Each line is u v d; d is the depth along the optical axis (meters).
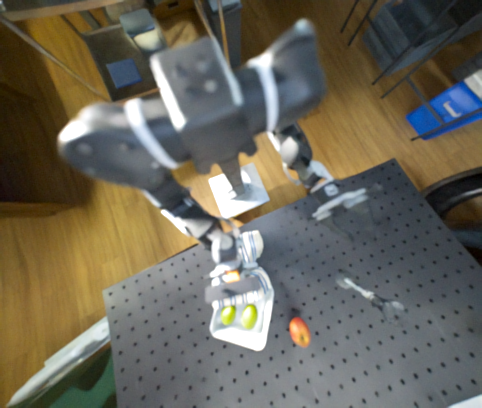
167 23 0.985
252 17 1.734
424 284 0.532
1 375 1.194
